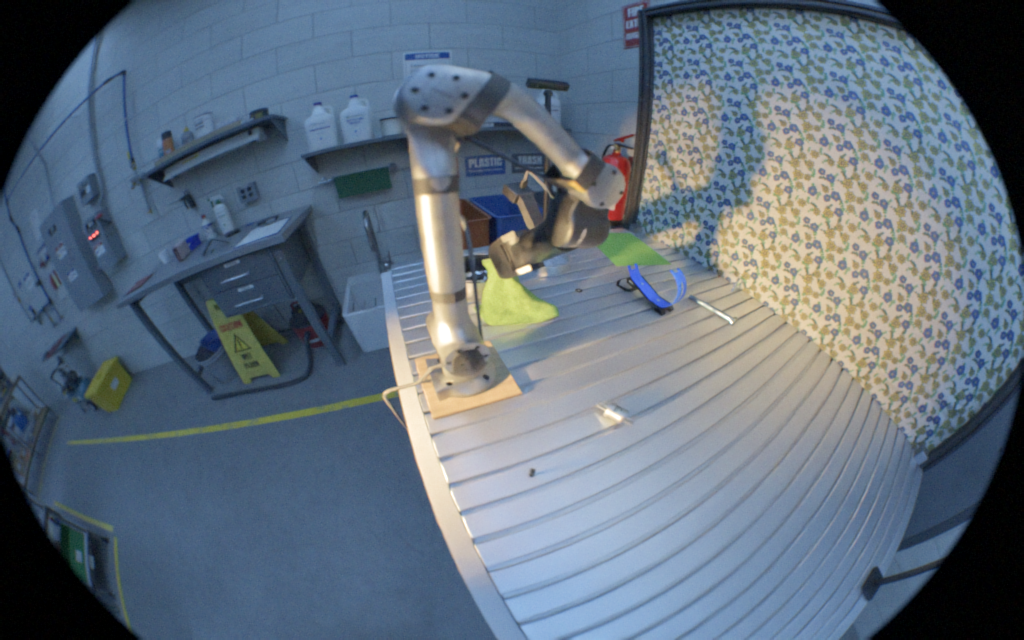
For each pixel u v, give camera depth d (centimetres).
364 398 132.1
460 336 37.9
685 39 42.8
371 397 132.9
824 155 32.0
